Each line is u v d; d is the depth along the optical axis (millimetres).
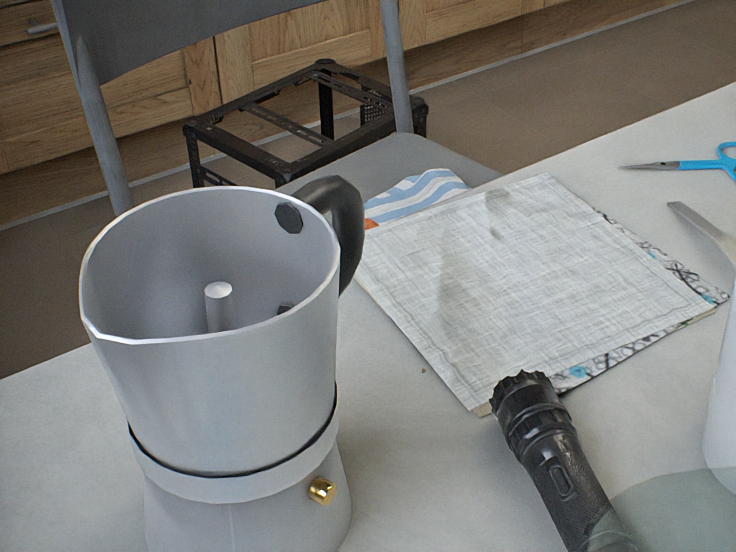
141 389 342
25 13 1646
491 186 665
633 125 735
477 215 632
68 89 1767
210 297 368
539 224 626
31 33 1624
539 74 2456
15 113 1729
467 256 598
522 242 611
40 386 507
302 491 401
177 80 1892
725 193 667
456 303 563
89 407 496
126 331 391
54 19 1681
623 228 628
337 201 408
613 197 659
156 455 376
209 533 395
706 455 479
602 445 487
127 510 447
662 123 739
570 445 450
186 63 1876
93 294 356
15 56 1680
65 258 1821
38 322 1682
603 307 564
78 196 1950
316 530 416
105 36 992
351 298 569
